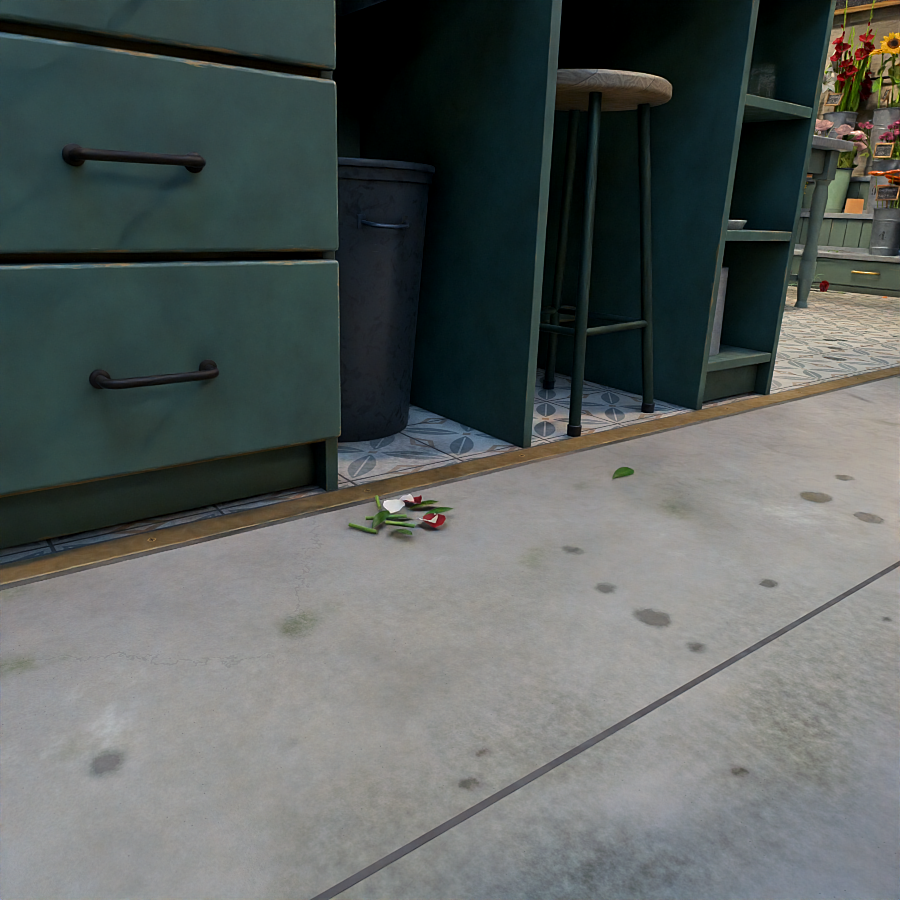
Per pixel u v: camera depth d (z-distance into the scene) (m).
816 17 1.497
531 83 1.119
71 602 0.740
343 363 1.215
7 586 0.765
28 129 0.706
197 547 0.867
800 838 0.488
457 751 0.556
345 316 1.187
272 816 0.491
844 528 0.987
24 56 0.689
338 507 0.995
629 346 1.677
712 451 1.292
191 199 0.813
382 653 0.675
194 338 0.855
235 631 0.701
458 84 1.252
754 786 0.532
